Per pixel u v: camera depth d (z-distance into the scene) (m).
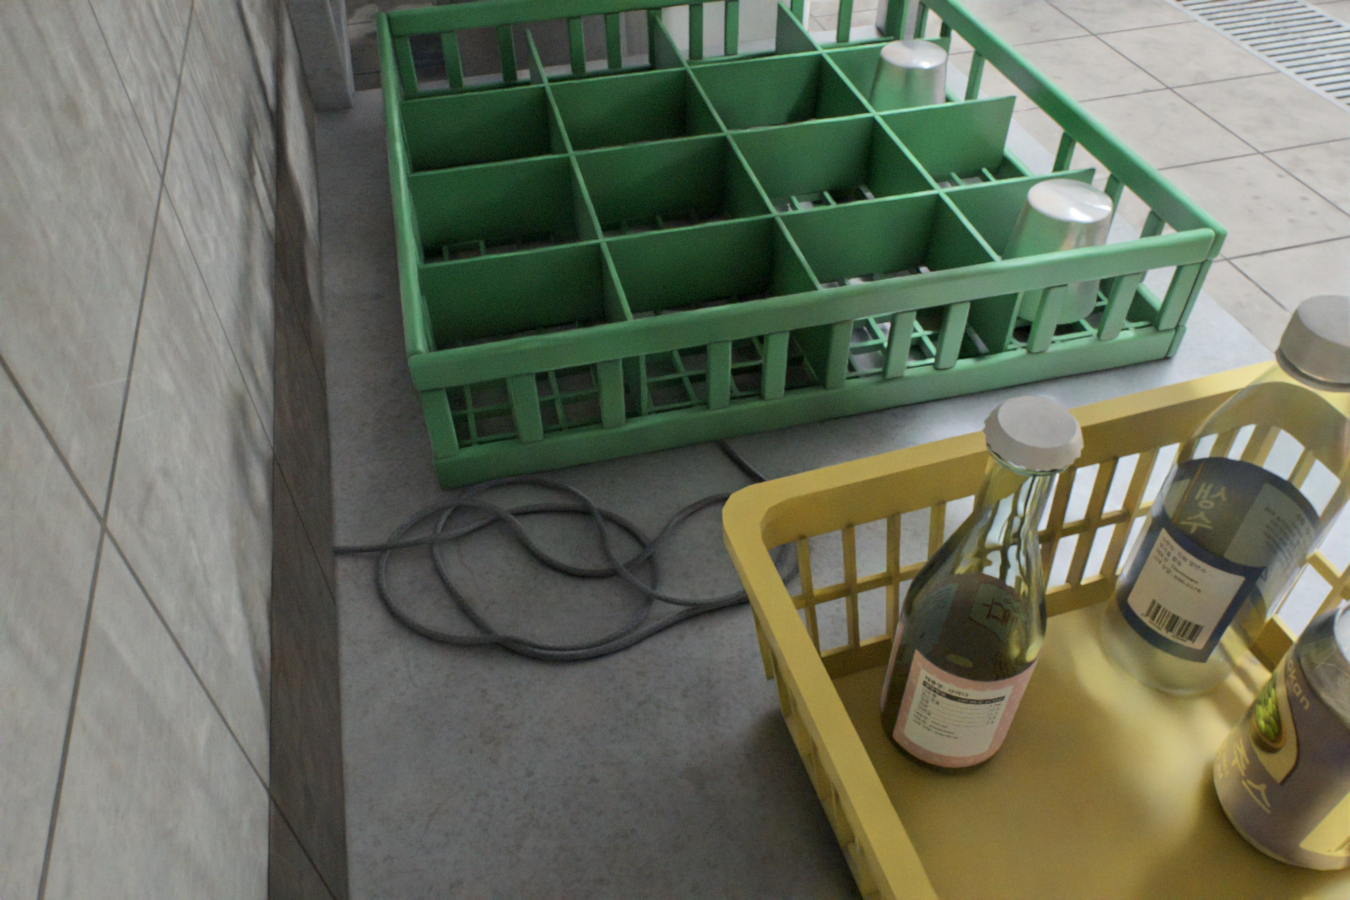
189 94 0.637
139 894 0.327
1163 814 0.455
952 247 0.699
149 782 0.353
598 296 0.695
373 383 0.682
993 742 0.449
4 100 0.347
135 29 0.539
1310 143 1.354
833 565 0.565
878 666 0.512
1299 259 1.162
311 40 0.922
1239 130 1.383
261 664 0.533
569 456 0.615
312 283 1.026
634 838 0.455
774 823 0.459
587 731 0.494
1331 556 0.565
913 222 0.717
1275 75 1.501
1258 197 1.259
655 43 0.949
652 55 0.964
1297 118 1.405
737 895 0.437
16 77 0.362
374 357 0.702
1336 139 1.361
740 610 0.544
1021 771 0.470
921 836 0.449
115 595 0.357
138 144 0.500
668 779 0.475
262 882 0.459
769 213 0.694
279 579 0.614
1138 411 0.461
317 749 0.624
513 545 0.579
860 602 0.547
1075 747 0.479
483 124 0.842
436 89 0.940
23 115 0.362
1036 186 0.679
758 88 0.879
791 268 0.668
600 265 0.678
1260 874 0.435
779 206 0.835
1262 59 1.540
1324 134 1.371
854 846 0.427
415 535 0.585
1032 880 0.434
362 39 1.640
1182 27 1.630
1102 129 0.714
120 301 0.426
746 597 0.545
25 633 0.287
